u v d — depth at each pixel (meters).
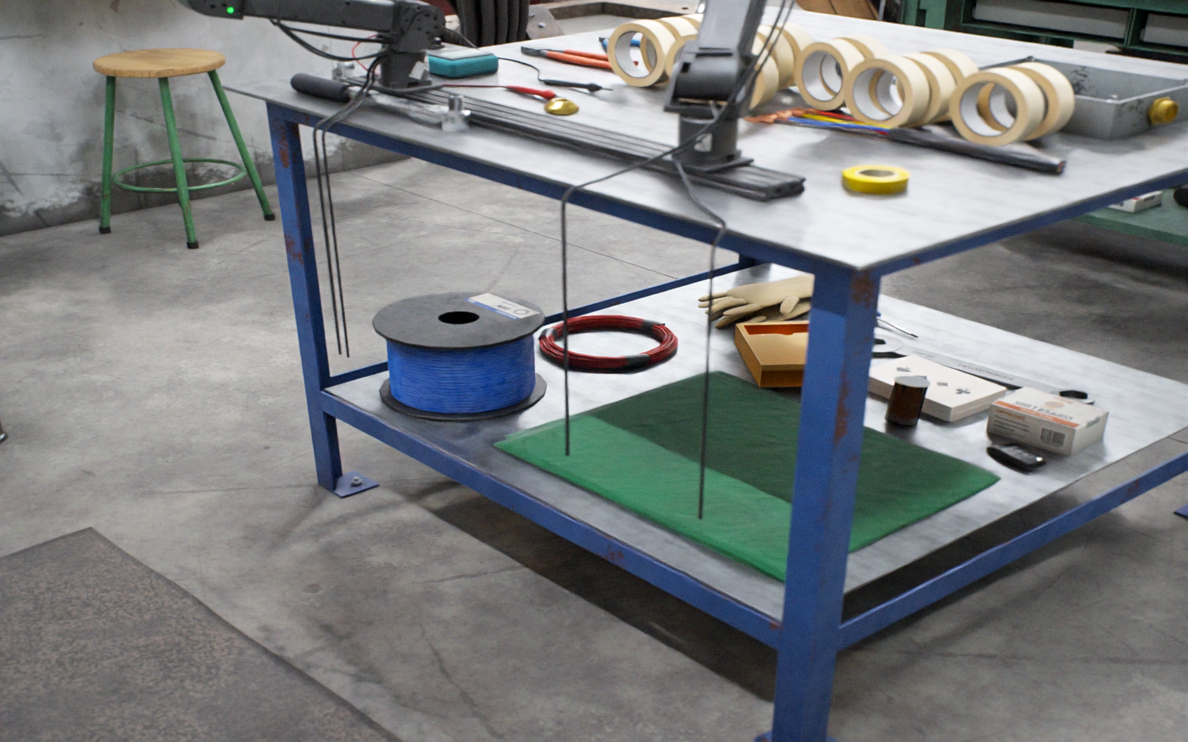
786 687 1.696
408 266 3.475
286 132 2.045
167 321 3.145
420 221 3.814
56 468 2.493
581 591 2.113
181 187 3.550
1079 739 1.787
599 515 1.899
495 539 2.255
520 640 1.996
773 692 1.881
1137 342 2.993
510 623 2.036
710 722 1.823
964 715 1.833
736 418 2.166
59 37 3.587
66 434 2.619
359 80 1.983
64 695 1.882
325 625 2.034
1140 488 2.015
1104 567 2.165
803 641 1.639
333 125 1.943
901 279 3.364
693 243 3.625
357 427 2.241
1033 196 1.498
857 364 1.439
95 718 1.836
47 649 1.980
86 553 2.220
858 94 1.781
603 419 2.162
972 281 3.348
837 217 1.434
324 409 2.301
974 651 1.964
